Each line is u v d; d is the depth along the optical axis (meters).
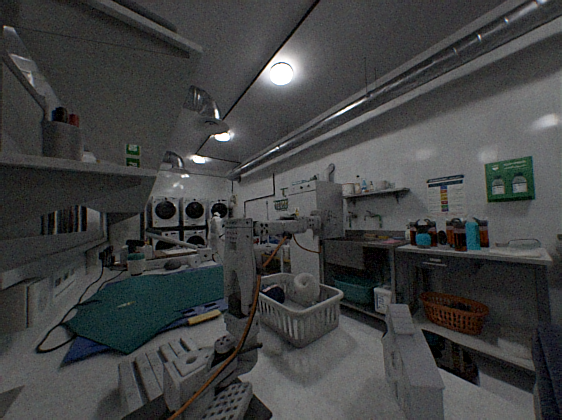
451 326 1.579
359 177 2.590
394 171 2.334
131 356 0.413
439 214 1.986
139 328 0.491
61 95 0.661
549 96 1.453
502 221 1.644
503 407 0.277
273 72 2.228
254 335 0.274
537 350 0.212
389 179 2.381
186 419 0.207
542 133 1.479
